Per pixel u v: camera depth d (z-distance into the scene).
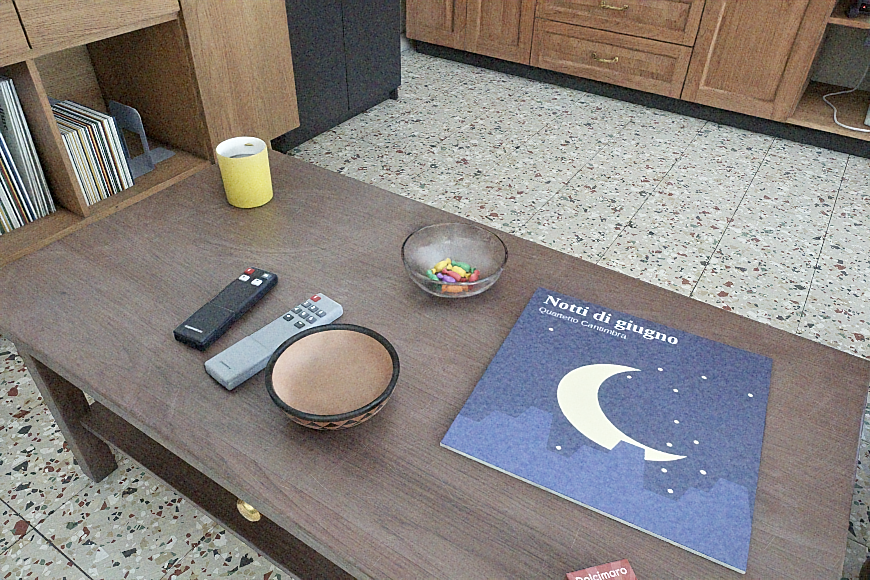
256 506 0.647
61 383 0.998
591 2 2.417
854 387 0.775
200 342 0.790
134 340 0.812
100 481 1.138
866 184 2.093
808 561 0.596
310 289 0.902
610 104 2.587
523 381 0.763
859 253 1.771
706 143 2.314
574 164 2.160
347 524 0.616
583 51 2.531
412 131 2.340
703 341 0.826
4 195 1.407
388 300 0.887
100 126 1.493
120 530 1.067
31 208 1.469
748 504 0.636
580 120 2.453
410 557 0.591
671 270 1.688
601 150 2.250
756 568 0.589
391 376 0.694
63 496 1.115
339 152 2.192
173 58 1.594
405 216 1.063
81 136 1.463
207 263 0.946
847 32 2.444
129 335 0.819
